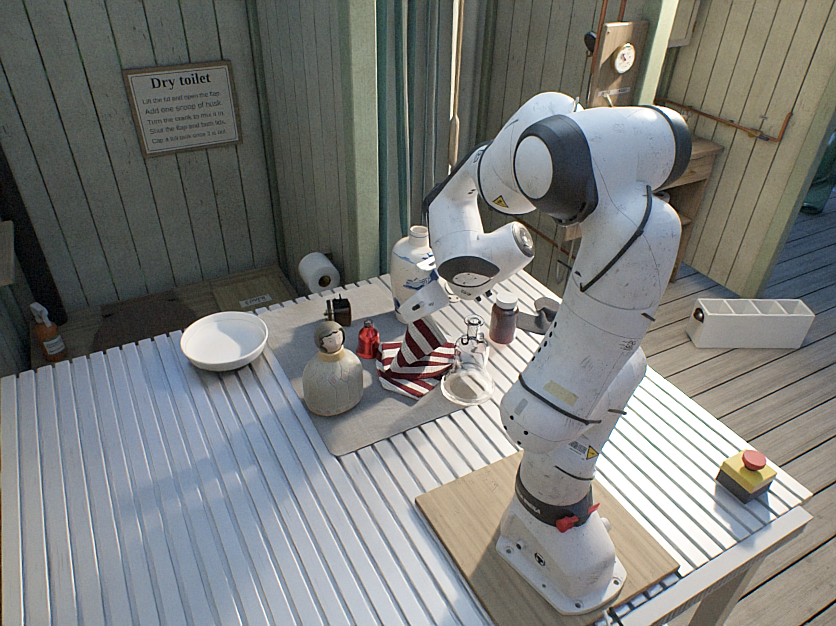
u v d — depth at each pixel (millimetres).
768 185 2874
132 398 1337
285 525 1080
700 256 3320
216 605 952
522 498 964
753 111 2844
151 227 2337
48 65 1911
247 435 1241
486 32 2566
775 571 2011
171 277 2485
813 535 2125
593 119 657
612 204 664
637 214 652
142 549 1027
